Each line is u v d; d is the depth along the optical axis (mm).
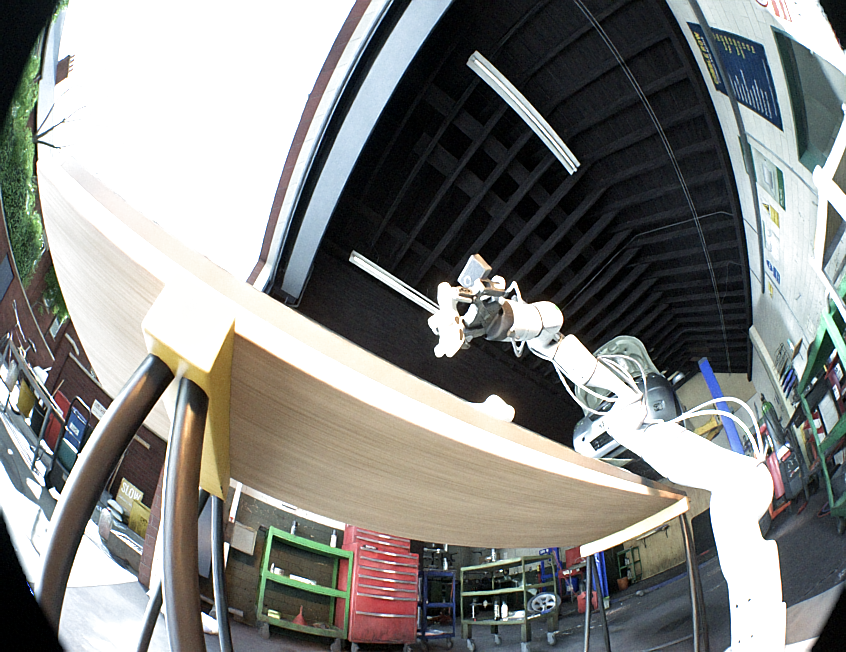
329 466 282
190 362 113
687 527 582
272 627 1632
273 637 1456
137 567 961
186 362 113
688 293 3846
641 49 1532
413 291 3932
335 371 193
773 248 1495
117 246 110
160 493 1324
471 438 242
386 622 1927
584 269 4028
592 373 635
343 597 1898
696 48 1095
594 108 2396
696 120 1744
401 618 2021
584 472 329
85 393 2542
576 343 657
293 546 2237
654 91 1776
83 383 2560
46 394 685
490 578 8833
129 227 128
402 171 3831
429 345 4478
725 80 979
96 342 179
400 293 4207
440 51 2488
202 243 220
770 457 2178
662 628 1042
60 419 849
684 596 1478
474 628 3761
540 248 3877
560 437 6079
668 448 406
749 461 231
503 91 2382
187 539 83
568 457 341
